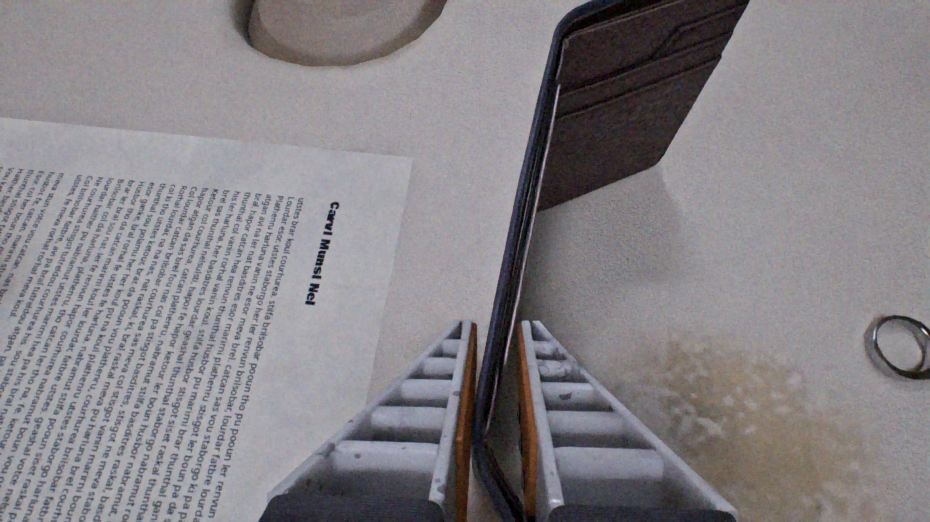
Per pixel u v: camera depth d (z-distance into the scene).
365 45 0.292
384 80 0.263
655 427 0.194
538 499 0.069
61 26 0.282
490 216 0.231
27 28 0.282
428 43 0.272
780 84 0.256
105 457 0.194
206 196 0.238
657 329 0.209
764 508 0.183
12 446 0.196
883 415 0.195
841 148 0.241
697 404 0.197
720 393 0.198
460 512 0.075
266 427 0.197
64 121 0.256
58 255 0.227
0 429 0.199
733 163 0.239
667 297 0.214
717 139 0.245
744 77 0.259
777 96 0.254
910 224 0.225
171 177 0.242
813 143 0.243
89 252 0.228
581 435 0.076
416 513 0.055
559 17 0.277
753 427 0.194
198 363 0.207
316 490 0.065
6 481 0.191
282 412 0.199
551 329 0.210
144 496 0.188
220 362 0.207
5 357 0.210
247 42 0.297
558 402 0.086
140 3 0.287
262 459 0.193
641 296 0.215
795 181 0.235
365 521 0.054
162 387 0.204
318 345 0.209
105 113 0.258
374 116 0.254
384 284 0.219
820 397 0.198
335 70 0.270
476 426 0.095
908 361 0.202
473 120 0.252
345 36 0.292
